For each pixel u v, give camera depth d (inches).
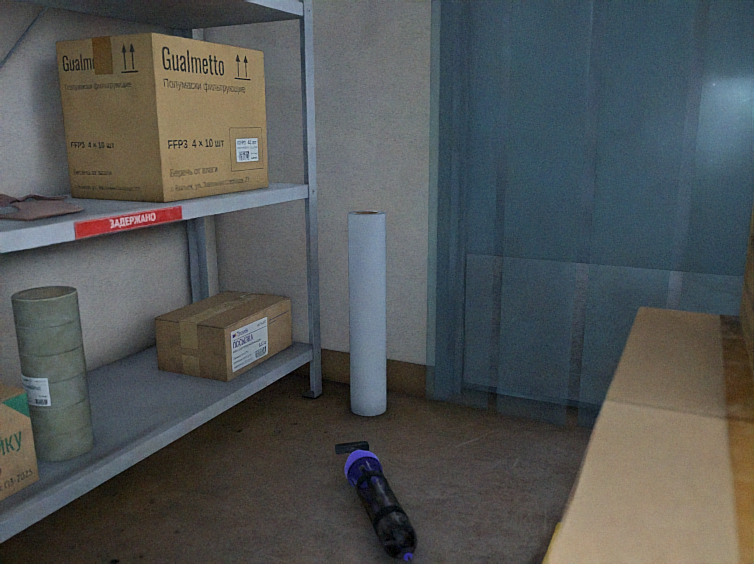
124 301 65.05
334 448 57.77
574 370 64.05
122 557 43.00
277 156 70.41
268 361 63.46
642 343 29.95
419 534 45.43
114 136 49.74
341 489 51.19
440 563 42.36
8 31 51.37
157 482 52.24
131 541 44.70
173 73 48.57
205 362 58.76
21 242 36.81
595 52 57.20
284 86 68.21
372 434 60.38
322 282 71.31
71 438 44.50
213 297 67.17
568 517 16.62
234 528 46.19
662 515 16.65
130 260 65.23
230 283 76.99
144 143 48.63
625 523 16.34
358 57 63.91
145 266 67.12
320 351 68.42
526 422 62.62
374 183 66.05
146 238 66.87
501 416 63.96
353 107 65.28
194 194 51.98
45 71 54.68
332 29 64.48
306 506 48.89
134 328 66.59
